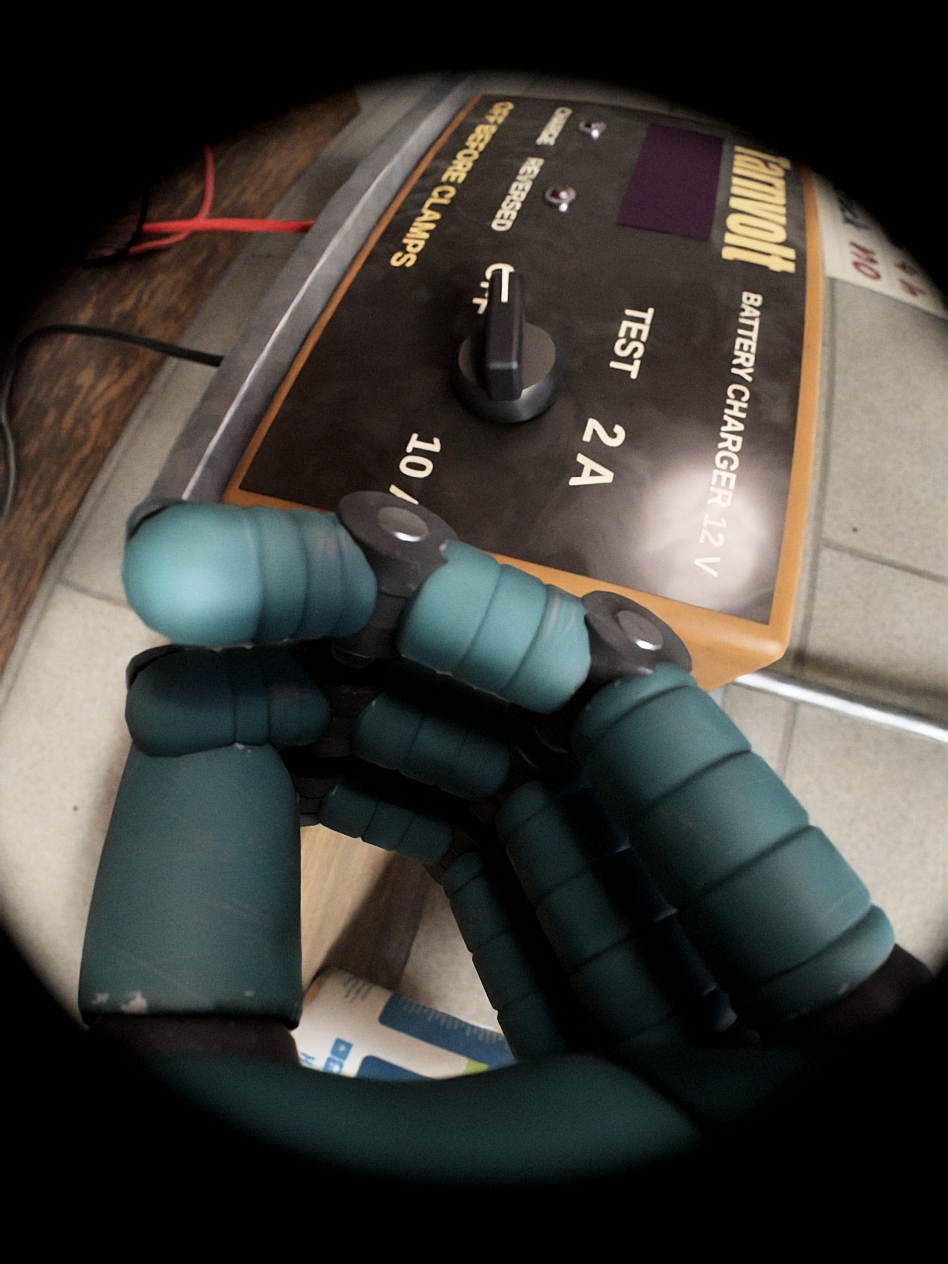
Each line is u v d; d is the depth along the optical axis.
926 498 0.355
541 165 0.217
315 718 0.068
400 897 0.315
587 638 0.062
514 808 0.072
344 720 0.072
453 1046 0.185
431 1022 0.195
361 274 0.205
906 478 0.361
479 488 0.170
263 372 0.187
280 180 0.505
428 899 0.314
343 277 0.214
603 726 0.059
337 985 0.201
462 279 0.198
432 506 0.170
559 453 0.171
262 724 0.064
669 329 0.182
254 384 0.185
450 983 0.298
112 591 0.398
